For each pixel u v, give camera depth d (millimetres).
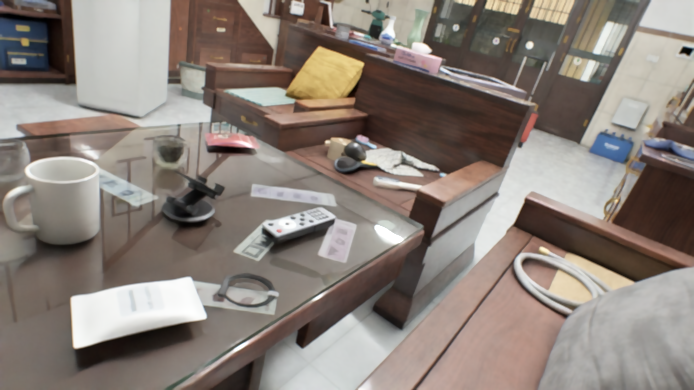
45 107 2453
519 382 767
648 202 1526
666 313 608
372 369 1212
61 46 2824
